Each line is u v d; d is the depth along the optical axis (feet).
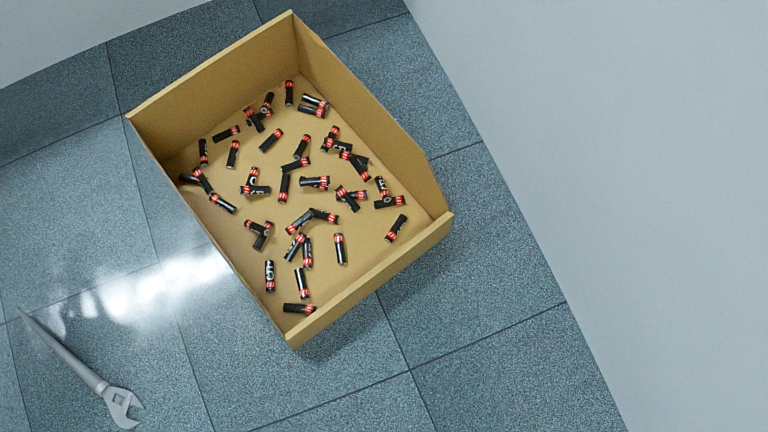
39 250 3.302
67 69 3.764
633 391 2.761
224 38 3.828
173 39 3.833
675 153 1.883
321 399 3.030
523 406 3.015
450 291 3.236
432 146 3.543
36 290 3.214
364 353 3.117
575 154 2.563
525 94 2.808
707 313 1.986
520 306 3.206
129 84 3.708
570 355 3.108
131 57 3.786
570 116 2.482
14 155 3.531
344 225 3.357
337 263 3.280
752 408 1.846
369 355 3.114
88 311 3.177
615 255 2.529
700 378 2.144
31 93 3.701
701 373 2.128
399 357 3.110
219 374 3.069
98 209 3.397
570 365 3.089
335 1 3.934
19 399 2.981
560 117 2.569
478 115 3.481
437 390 3.049
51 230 3.348
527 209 3.302
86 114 3.632
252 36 3.162
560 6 2.212
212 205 3.396
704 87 1.623
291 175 3.463
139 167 3.494
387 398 3.034
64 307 3.182
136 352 3.101
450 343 3.136
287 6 3.921
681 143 1.832
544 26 2.391
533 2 2.393
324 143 3.436
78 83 3.720
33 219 3.372
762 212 1.556
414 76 3.716
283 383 3.058
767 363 1.711
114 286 3.231
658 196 2.068
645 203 2.167
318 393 3.041
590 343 3.089
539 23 2.419
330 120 3.590
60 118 3.625
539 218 3.188
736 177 1.623
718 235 1.797
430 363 3.099
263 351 3.116
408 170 3.233
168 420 2.975
